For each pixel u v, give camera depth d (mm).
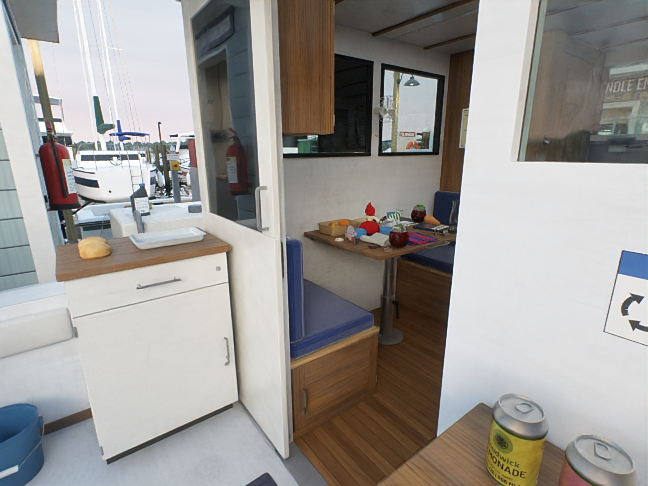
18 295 1489
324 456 1440
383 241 1831
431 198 2924
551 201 509
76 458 1437
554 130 2397
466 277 642
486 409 625
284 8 1120
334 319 1639
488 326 623
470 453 535
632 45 2482
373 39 2212
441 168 2914
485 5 538
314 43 1210
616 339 473
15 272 1862
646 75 6376
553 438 562
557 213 505
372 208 2032
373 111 2336
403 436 1538
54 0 2628
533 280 547
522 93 527
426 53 2527
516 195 547
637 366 459
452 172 2838
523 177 535
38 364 1494
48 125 2014
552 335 538
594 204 468
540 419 445
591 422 514
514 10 507
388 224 2161
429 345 2254
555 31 2123
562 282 515
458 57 2640
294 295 1366
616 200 448
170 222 2335
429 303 2621
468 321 654
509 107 534
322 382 1549
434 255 2625
